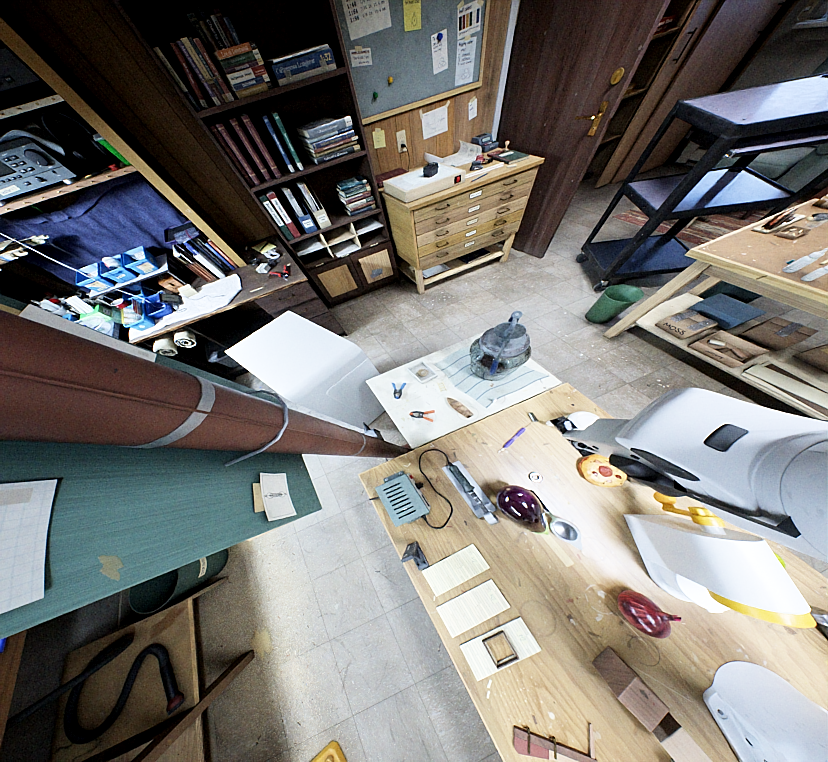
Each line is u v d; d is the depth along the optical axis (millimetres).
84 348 138
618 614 483
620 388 1481
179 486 219
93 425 143
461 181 1465
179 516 203
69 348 131
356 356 906
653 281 1885
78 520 151
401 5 1125
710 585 387
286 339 957
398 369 909
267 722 983
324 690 1005
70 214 1220
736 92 1137
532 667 464
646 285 1874
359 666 1026
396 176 1533
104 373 141
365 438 627
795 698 373
